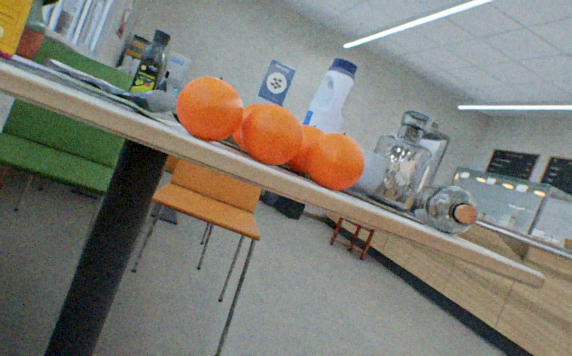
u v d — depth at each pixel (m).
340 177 0.491
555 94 4.957
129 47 5.153
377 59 6.149
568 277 2.666
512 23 3.771
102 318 0.781
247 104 5.699
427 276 3.817
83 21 3.035
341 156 0.485
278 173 0.442
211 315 1.679
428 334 2.634
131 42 5.150
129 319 1.401
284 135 0.460
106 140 1.501
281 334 1.765
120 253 0.761
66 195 2.483
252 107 0.560
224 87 0.444
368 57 6.103
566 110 5.318
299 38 5.758
